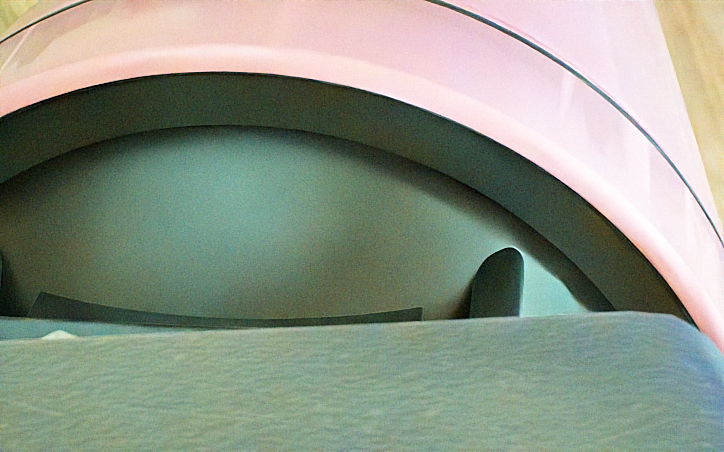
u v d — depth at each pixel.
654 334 0.067
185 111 0.185
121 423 0.060
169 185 0.183
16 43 0.198
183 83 0.183
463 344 0.067
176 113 0.185
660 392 0.061
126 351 0.068
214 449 0.058
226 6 0.189
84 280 0.182
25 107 0.184
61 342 0.070
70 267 0.183
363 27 0.187
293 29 0.184
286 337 0.069
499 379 0.063
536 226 0.186
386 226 0.181
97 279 0.181
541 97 0.188
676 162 0.208
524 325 0.069
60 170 0.187
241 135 0.184
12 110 0.183
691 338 0.067
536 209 0.185
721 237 0.213
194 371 0.065
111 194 0.184
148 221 0.182
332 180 0.182
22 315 0.183
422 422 0.059
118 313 0.179
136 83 0.184
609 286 0.188
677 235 0.188
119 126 0.186
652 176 0.193
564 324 0.069
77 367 0.066
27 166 0.188
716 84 0.376
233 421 0.060
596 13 0.230
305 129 0.184
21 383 0.065
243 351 0.067
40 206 0.186
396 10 0.192
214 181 0.182
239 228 0.180
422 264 0.181
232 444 0.058
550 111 0.187
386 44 0.184
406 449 0.057
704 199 0.213
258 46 0.180
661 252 0.183
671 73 0.255
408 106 0.182
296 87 0.183
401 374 0.064
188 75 0.183
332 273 0.179
